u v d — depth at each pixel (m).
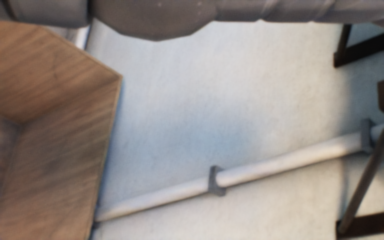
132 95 1.174
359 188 0.577
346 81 0.795
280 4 0.056
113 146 1.138
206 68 1.038
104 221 1.045
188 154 0.964
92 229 1.060
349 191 0.713
